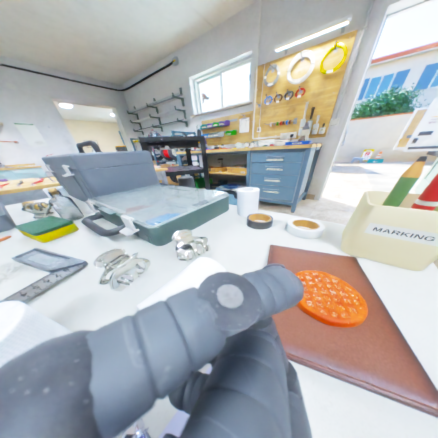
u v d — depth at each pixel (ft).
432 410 0.261
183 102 8.244
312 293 0.453
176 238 0.719
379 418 0.272
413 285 0.515
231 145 8.020
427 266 0.544
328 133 5.615
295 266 0.586
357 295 0.440
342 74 4.688
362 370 0.310
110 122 21.549
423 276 0.546
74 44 6.379
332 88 4.952
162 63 7.834
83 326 0.447
